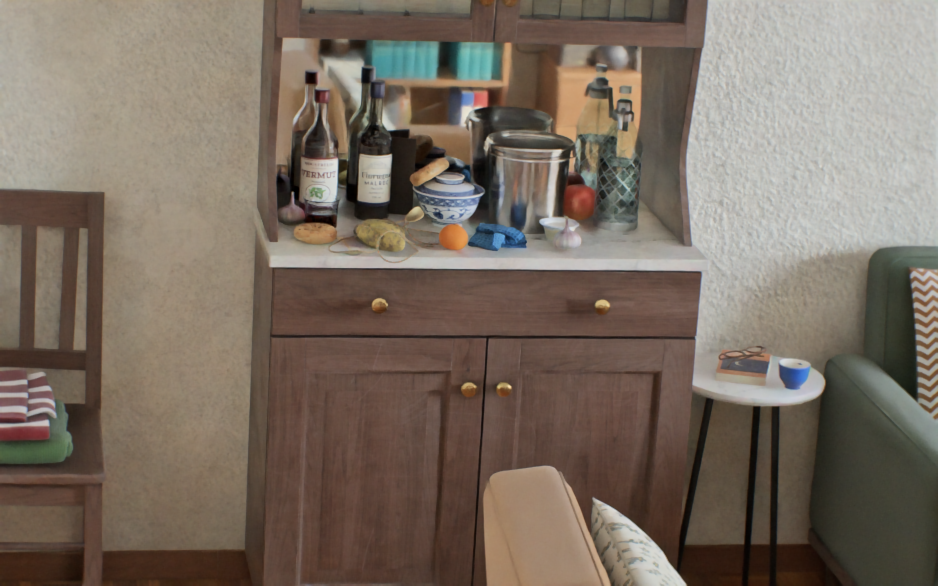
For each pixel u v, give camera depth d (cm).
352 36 514.1
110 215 546.0
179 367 558.5
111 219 546.3
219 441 565.0
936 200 575.5
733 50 557.4
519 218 537.4
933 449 507.5
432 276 518.1
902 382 564.8
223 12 537.0
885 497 526.8
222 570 572.9
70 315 542.2
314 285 514.7
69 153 540.6
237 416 564.0
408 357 522.4
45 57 533.8
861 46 561.9
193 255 551.5
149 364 557.2
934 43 564.4
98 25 533.6
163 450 563.5
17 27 531.0
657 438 536.7
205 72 540.1
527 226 537.8
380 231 518.1
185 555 570.4
